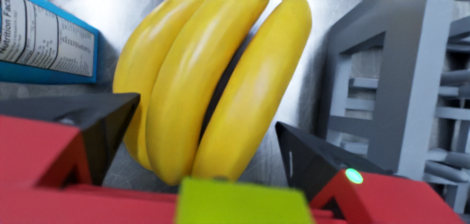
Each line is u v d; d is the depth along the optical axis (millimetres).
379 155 111
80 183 66
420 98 95
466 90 158
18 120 55
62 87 203
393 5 112
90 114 78
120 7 195
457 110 177
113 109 84
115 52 199
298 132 121
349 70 170
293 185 106
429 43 93
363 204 66
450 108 177
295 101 196
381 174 86
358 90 192
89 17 197
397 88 103
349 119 143
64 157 54
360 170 84
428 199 77
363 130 127
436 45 93
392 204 69
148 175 207
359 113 194
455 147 193
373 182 76
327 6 188
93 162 72
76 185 61
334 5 187
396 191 75
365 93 192
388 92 109
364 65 190
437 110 178
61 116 67
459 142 185
